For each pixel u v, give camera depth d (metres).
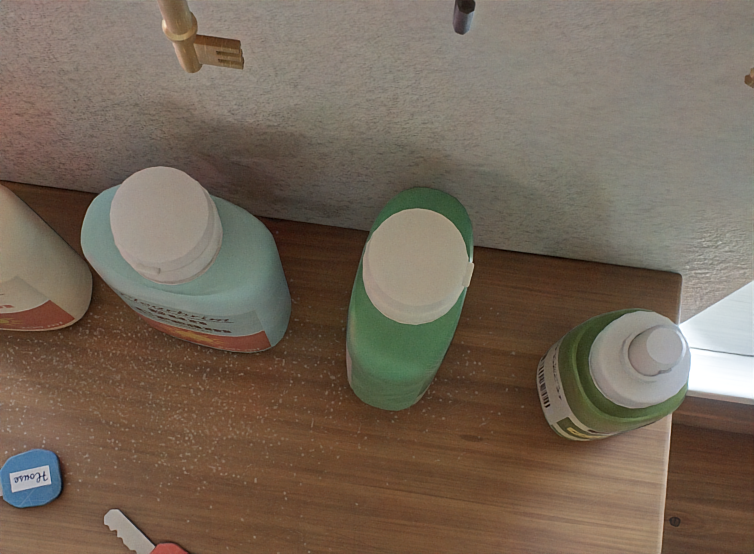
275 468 0.537
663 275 0.556
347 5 0.321
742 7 0.292
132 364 0.547
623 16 0.305
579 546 0.531
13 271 0.439
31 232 0.442
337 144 0.440
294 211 0.547
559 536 0.532
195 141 0.462
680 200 0.449
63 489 0.535
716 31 0.306
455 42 0.335
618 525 0.533
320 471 0.537
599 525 0.533
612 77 0.344
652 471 0.538
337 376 0.546
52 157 0.515
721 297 0.595
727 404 0.893
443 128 0.407
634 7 0.299
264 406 0.543
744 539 0.943
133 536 0.528
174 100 0.418
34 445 0.539
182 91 0.408
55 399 0.543
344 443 0.540
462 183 0.466
